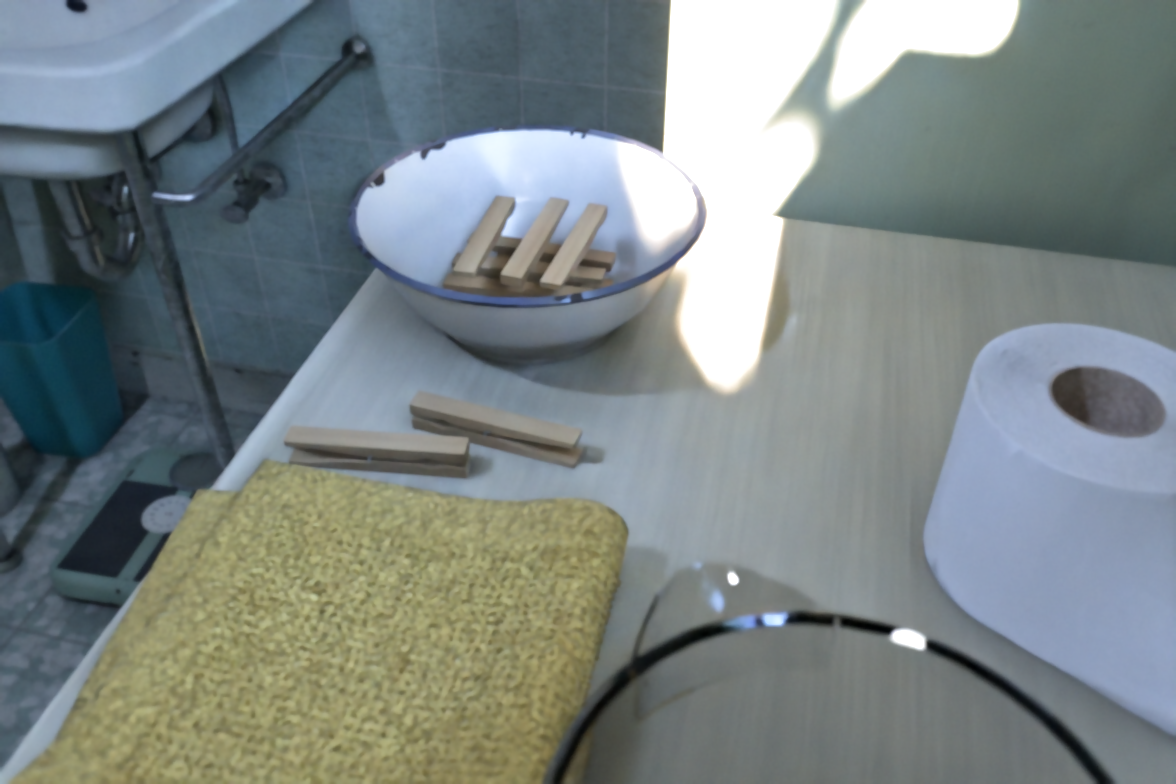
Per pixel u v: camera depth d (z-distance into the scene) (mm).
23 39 1207
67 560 1434
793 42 547
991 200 575
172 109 1056
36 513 1577
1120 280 533
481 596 343
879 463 425
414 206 511
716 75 568
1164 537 307
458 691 313
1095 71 520
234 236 1534
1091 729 329
